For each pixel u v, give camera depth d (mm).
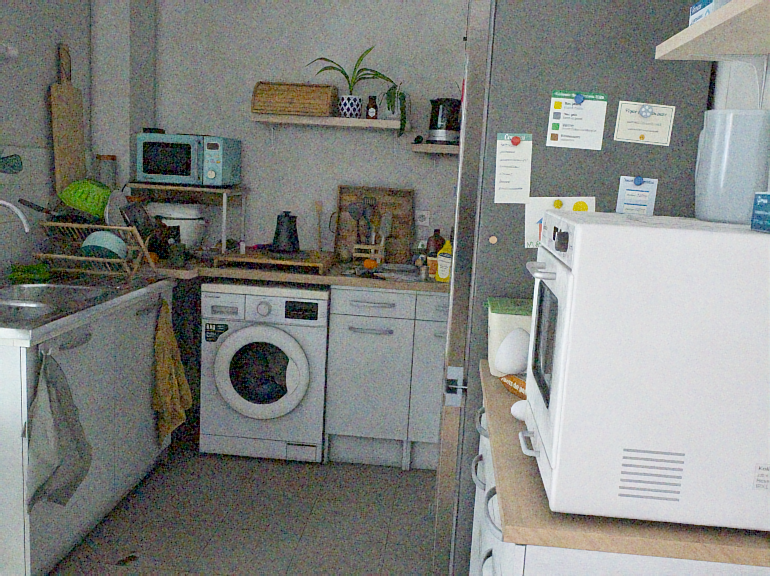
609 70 2014
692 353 1102
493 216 2099
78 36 3552
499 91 2046
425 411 3516
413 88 3897
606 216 1354
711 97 2040
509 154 2069
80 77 3597
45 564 2524
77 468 2351
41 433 2266
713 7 1591
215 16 3925
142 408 3133
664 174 2044
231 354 3488
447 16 3828
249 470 3482
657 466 1132
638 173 2049
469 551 2259
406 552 2821
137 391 3069
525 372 1947
